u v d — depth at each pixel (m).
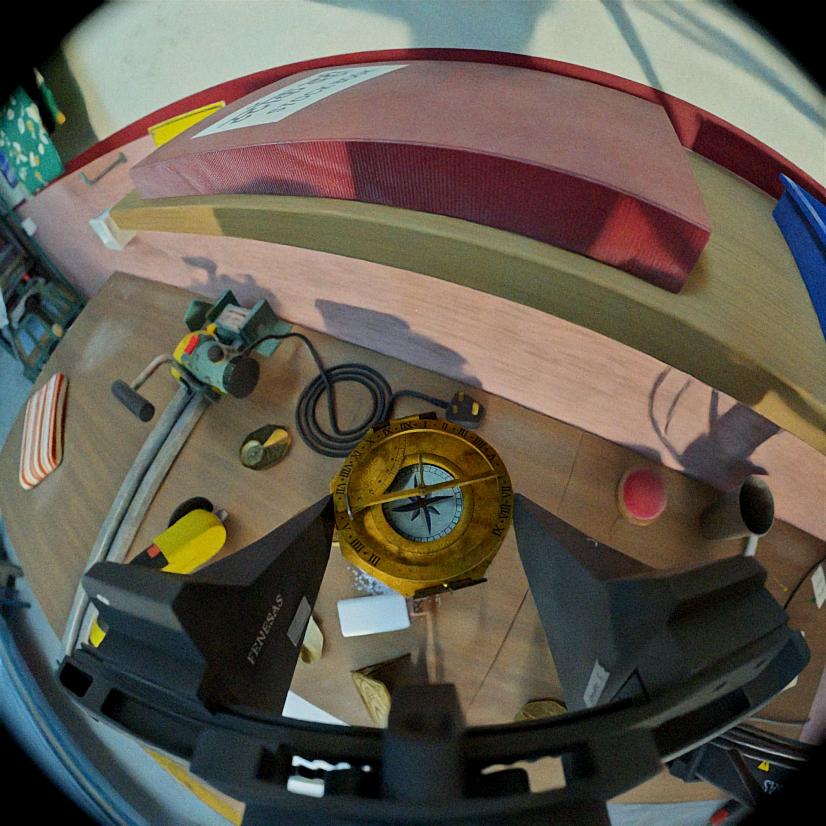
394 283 0.372
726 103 0.086
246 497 0.429
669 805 0.178
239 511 0.421
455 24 0.120
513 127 0.073
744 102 0.078
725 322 0.068
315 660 0.327
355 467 0.134
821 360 0.061
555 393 0.408
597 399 0.377
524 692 0.306
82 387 0.551
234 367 0.403
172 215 0.123
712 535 0.338
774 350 0.063
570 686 0.072
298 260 0.405
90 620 0.323
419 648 0.340
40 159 0.217
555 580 0.086
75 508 0.429
